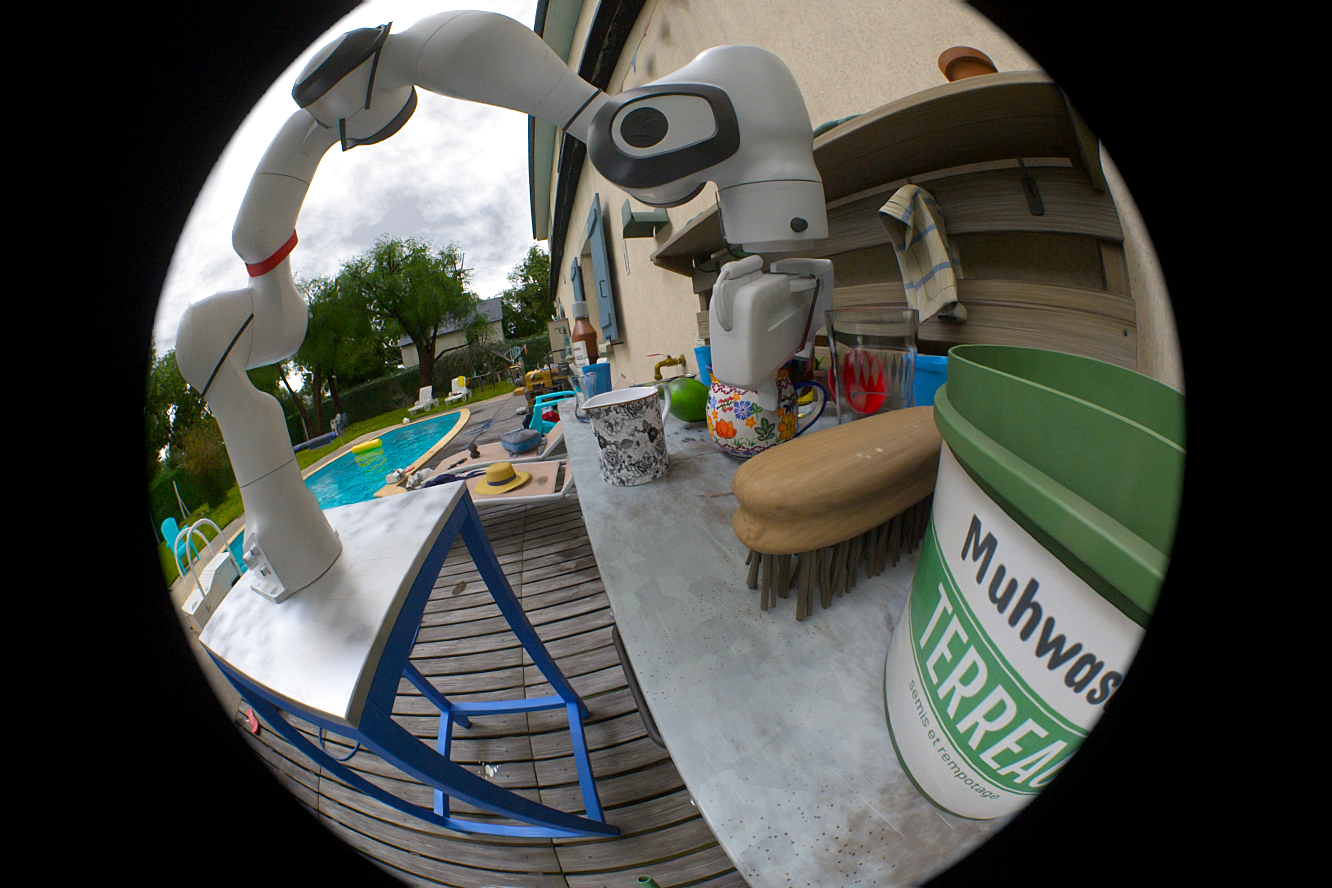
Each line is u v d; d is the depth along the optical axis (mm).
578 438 510
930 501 155
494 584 503
